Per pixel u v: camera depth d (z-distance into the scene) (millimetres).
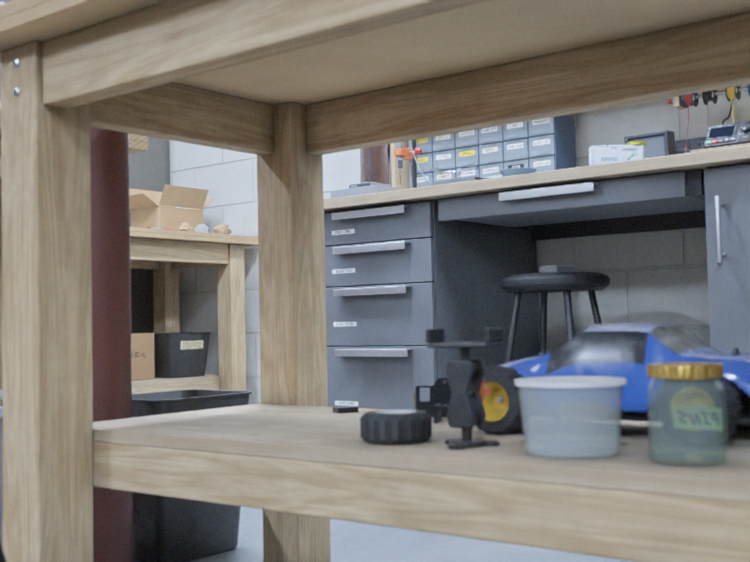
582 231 3451
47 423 1348
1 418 1539
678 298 3300
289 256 1755
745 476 869
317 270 1800
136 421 1506
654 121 3365
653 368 952
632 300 3401
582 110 1478
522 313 3498
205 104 1658
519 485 977
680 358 1113
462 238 3212
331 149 1758
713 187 2527
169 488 1303
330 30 1047
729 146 2500
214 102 1674
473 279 3253
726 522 851
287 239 1759
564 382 990
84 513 1388
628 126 3423
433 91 1618
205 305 4748
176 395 2071
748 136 2534
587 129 3519
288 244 1757
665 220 3266
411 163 3459
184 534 1841
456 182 3012
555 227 3517
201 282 4770
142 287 4765
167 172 4920
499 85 1540
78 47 1316
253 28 1111
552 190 2774
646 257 3372
